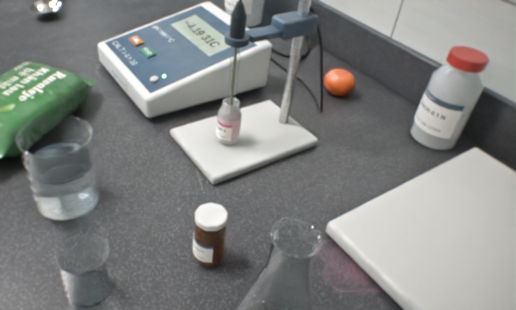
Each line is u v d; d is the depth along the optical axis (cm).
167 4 101.3
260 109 68.1
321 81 62.5
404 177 60.4
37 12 89.3
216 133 60.1
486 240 49.6
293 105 72.2
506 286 44.8
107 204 51.2
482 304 42.8
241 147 60.2
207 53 69.0
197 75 65.3
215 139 61.0
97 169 55.7
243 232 49.9
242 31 50.6
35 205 50.1
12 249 45.1
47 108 57.5
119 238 47.6
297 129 64.8
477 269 46.2
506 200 55.3
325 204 54.8
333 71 74.9
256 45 69.6
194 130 62.2
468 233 50.1
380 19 78.9
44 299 41.2
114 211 50.5
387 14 77.4
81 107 66.0
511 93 63.9
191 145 59.5
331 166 60.7
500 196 55.8
